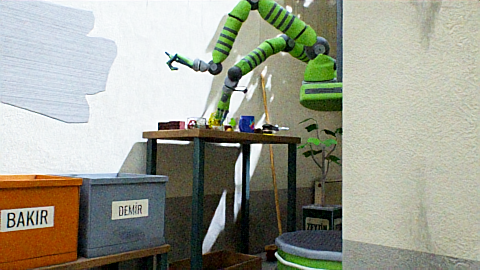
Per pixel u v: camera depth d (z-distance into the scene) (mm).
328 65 2000
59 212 1463
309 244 2047
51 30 1898
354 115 1234
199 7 2600
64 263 1464
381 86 1183
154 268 2286
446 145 1057
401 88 1143
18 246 1359
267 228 3045
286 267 2037
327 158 3260
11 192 1348
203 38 2618
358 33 1241
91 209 1553
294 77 3368
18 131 1780
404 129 1131
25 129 1802
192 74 2539
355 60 1242
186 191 2475
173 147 2411
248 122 2275
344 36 1272
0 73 1733
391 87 1163
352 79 1245
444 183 1054
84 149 2002
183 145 2468
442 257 1047
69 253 1485
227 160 2748
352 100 1241
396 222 1130
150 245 1746
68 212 1487
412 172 1110
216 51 1956
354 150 1227
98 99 2065
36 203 1405
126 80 2189
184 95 2486
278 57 3212
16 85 1778
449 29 1069
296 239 2168
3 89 1740
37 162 1836
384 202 1156
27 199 1384
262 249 2994
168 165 2380
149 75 2300
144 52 2280
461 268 1016
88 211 1551
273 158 2923
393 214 1137
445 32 1075
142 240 1719
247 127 2273
